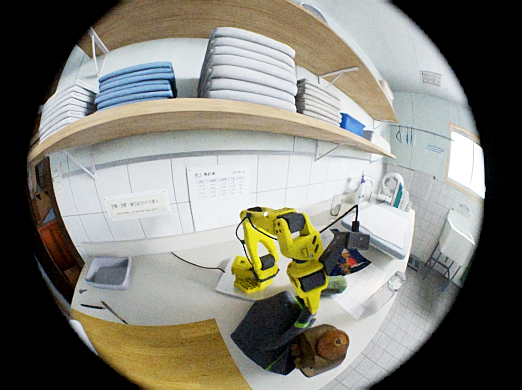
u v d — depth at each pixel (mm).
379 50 478
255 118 211
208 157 416
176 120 193
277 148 521
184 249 450
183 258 411
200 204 446
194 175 408
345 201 919
